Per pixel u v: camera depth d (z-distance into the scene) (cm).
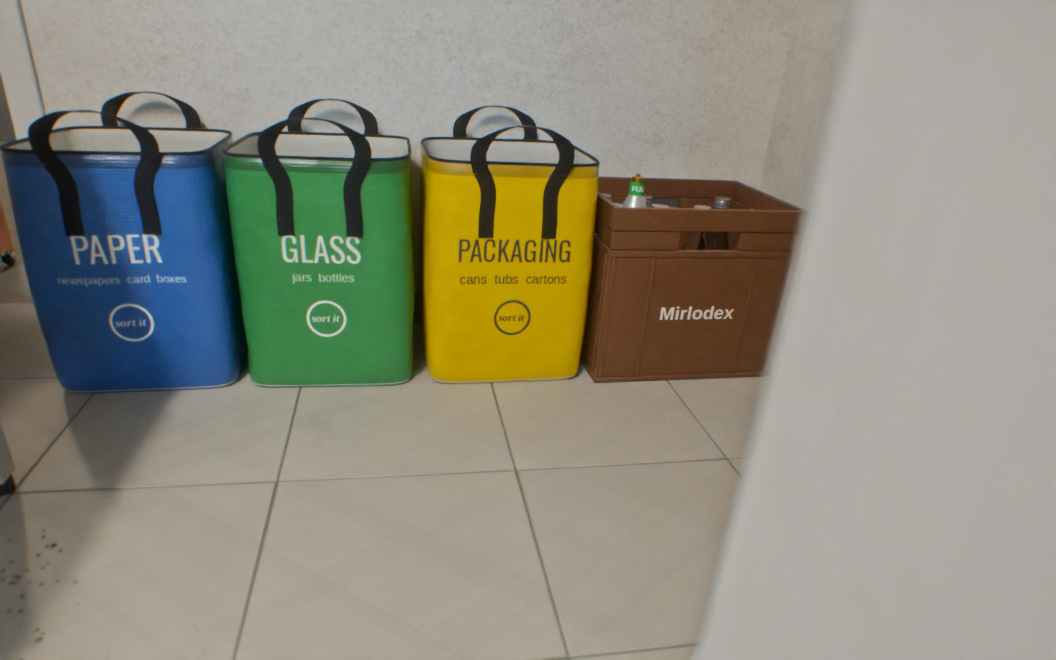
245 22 116.0
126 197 97.5
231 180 100.6
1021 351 10.6
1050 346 10.2
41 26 111.2
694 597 77.3
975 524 11.5
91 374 107.8
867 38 14.0
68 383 108.2
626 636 71.6
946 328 12.1
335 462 97.2
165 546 79.4
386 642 69.0
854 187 14.5
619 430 110.0
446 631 70.8
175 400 110.0
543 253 112.1
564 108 131.6
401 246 108.3
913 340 12.9
